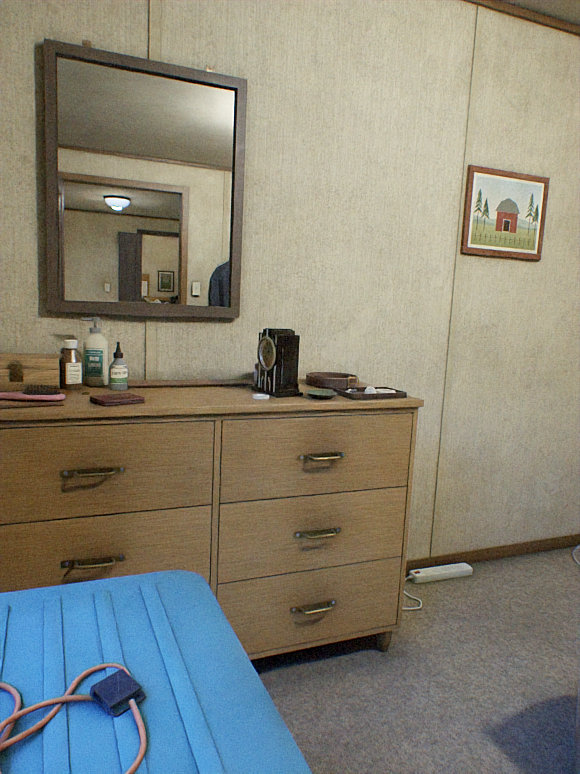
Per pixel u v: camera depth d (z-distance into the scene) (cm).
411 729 156.7
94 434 142.2
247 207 196.9
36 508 139.5
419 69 214.1
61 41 168.2
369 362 224.8
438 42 215.4
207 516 157.0
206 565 159.1
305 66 197.3
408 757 146.9
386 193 216.5
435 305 232.7
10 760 52.9
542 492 272.0
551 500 275.1
